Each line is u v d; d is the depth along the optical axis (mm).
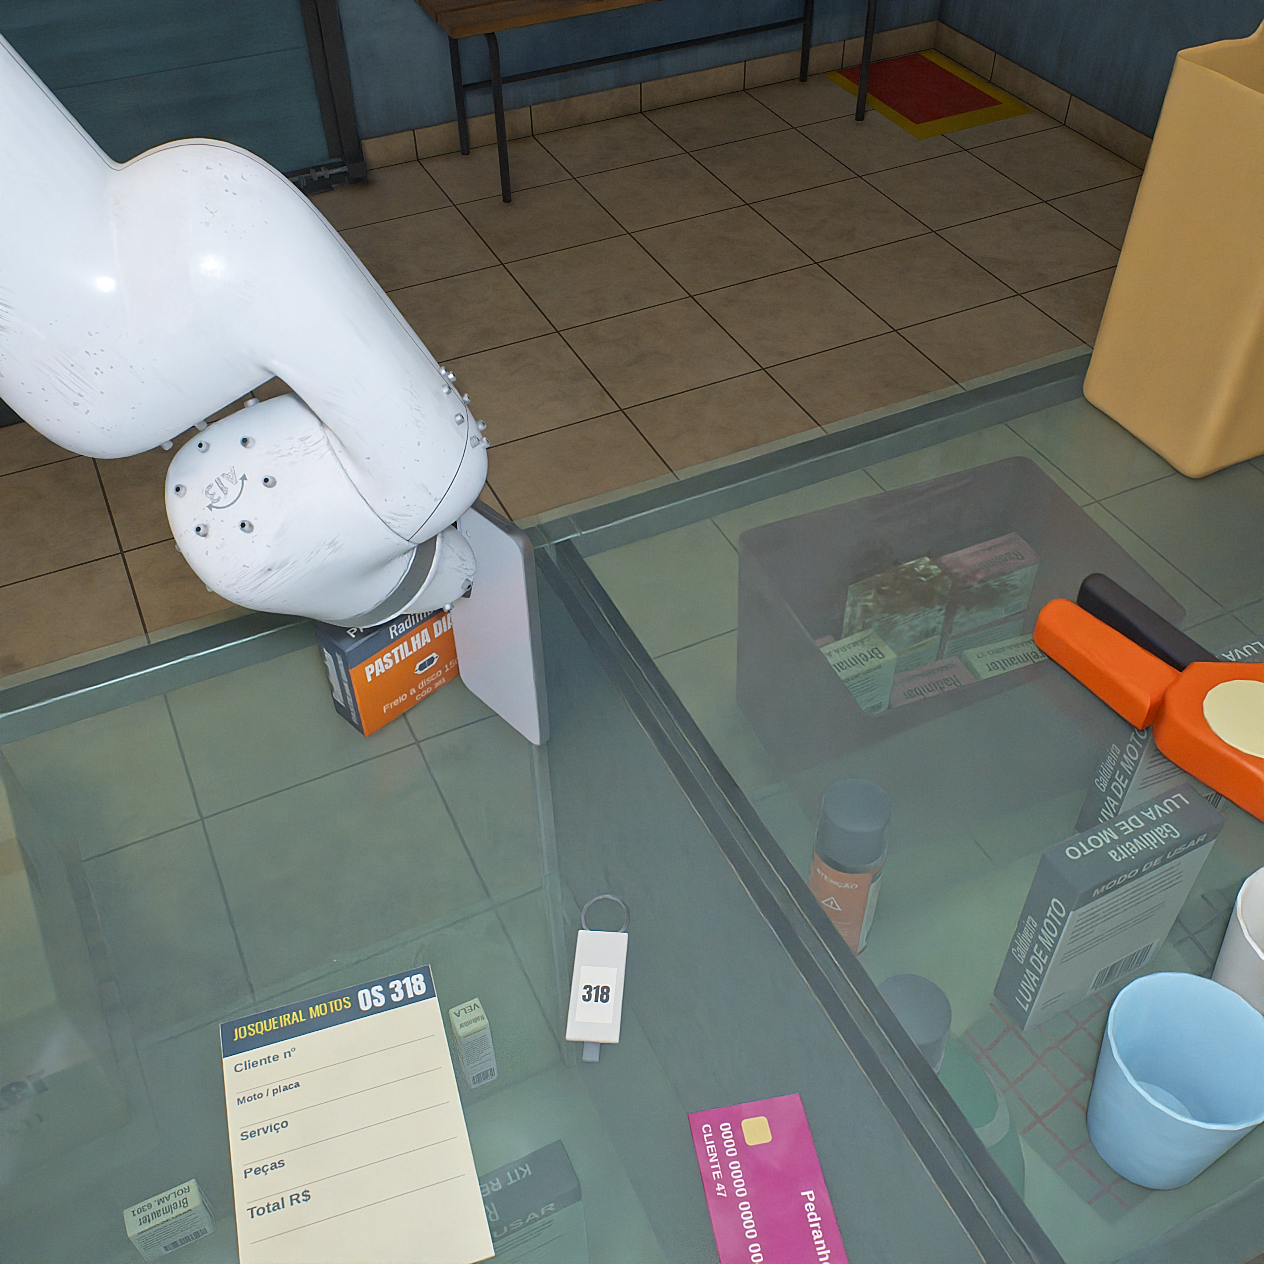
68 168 403
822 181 3318
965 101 3650
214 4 2957
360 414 457
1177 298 892
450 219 3199
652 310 2883
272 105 3148
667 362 2733
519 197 3278
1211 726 722
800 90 3725
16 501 2423
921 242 3084
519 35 3349
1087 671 778
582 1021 630
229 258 415
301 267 429
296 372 441
